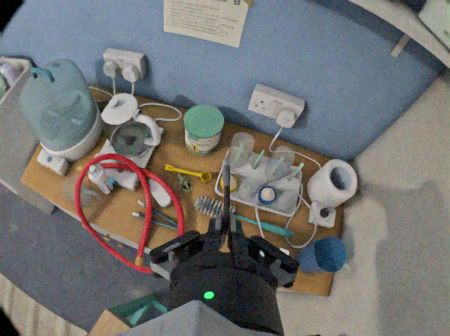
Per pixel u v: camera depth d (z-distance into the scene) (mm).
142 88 810
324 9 410
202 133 673
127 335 71
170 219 679
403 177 515
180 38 583
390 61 455
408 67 444
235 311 110
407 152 522
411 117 528
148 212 645
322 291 654
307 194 785
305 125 765
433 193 388
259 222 682
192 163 764
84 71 779
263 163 800
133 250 1380
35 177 637
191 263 184
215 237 224
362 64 499
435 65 396
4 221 1201
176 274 168
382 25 385
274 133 849
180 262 209
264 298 129
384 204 568
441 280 280
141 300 930
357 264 590
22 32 583
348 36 448
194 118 690
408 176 495
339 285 631
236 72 652
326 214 708
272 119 788
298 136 824
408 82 480
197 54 624
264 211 737
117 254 672
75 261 1258
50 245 1252
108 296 1217
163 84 768
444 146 379
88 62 729
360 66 506
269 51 559
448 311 226
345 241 706
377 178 642
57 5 482
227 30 530
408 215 454
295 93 660
